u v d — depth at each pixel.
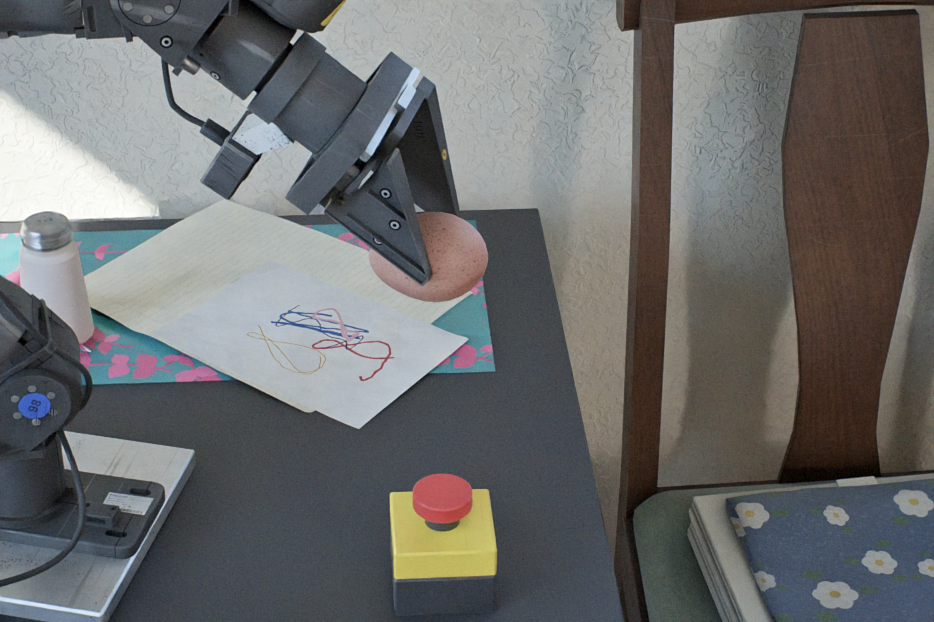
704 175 1.936
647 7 1.686
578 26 1.837
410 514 1.358
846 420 1.882
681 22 1.716
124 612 1.353
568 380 1.588
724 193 1.949
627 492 1.878
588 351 2.033
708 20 1.847
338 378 1.583
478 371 1.596
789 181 1.778
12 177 1.861
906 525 1.732
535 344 1.630
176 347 1.611
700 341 2.041
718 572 1.717
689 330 2.032
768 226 1.974
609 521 2.156
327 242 1.757
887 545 1.717
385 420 1.540
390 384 1.579
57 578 1.358
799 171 1.776
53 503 1.397
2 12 1.193
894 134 1.775
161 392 1.569
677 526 1.824
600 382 2.056
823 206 1.790
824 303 1.823
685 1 1.702
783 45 1.869
